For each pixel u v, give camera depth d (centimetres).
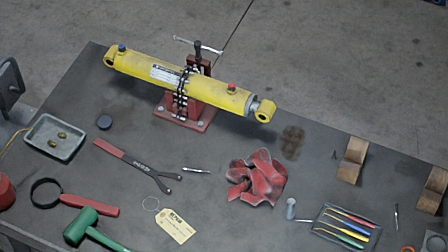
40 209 229.3
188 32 384.5
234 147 241.6
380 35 382.9
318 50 377.3
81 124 247.0
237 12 392.1
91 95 253.7
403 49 377.6
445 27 386.2
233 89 231.0
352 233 222.4
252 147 241.5
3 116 294.7
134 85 255.9
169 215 227.9
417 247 221.1
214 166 237.6
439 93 361.9
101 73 258.9
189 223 226.5
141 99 252.5
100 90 254.8
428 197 222.6
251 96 232.1
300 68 370.8
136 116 248.6
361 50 377.2
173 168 237.3
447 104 358.1
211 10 393.0
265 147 241.5
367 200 230.3
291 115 248.4
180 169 237.1
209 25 387.1
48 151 237.6
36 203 228.0
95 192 232.6
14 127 294.7
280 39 381.5
